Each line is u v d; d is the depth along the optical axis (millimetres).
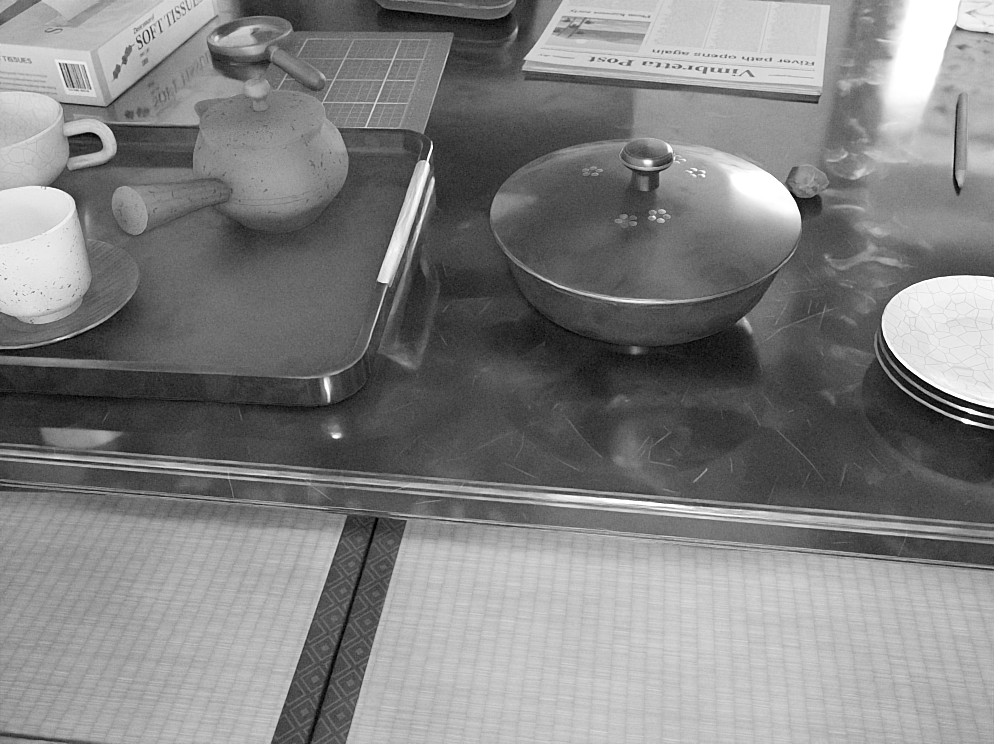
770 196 634
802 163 824
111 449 589
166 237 753
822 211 766
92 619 916
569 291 579
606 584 927
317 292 693
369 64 999
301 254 730
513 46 1029
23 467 597
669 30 1032
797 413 594
